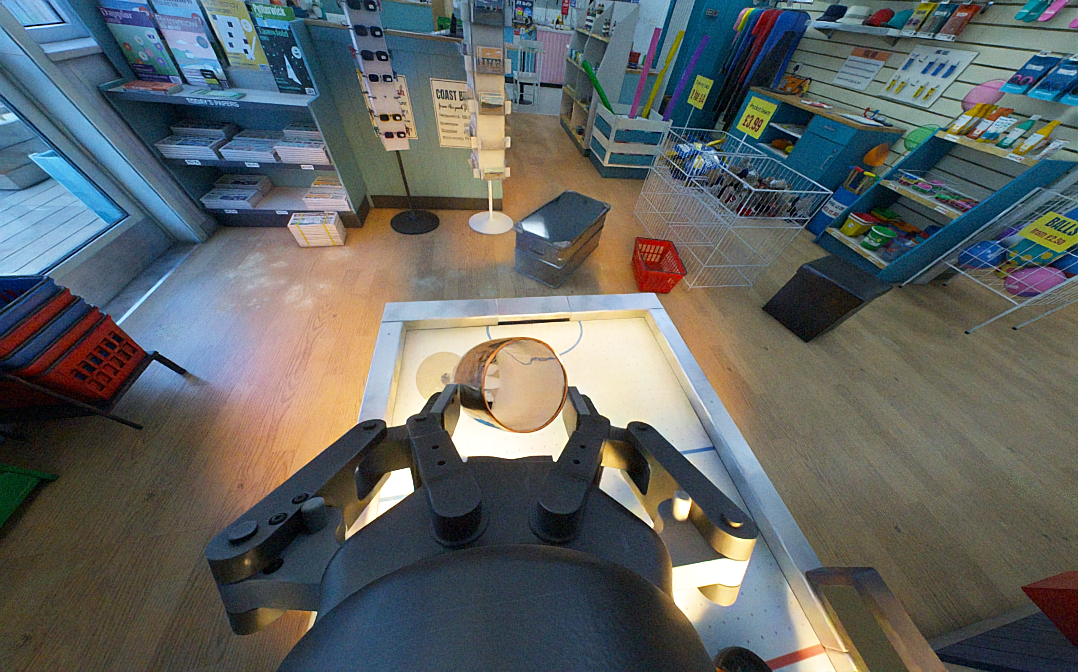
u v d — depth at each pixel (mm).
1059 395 1899
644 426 121
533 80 4822
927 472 1445
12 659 796
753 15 3470
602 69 3205
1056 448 1622
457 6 1582
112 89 1503
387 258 2079
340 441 102
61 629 839
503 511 78
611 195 3184
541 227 1902
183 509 1044
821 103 2999
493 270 2118
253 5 1570
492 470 93
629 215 2918
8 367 879
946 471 1460
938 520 1300
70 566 922
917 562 1183
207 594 914
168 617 875
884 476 1407
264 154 1794
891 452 1496
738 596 443
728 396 1615
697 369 679
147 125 1663
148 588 909
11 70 1278
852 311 1806
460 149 2269
